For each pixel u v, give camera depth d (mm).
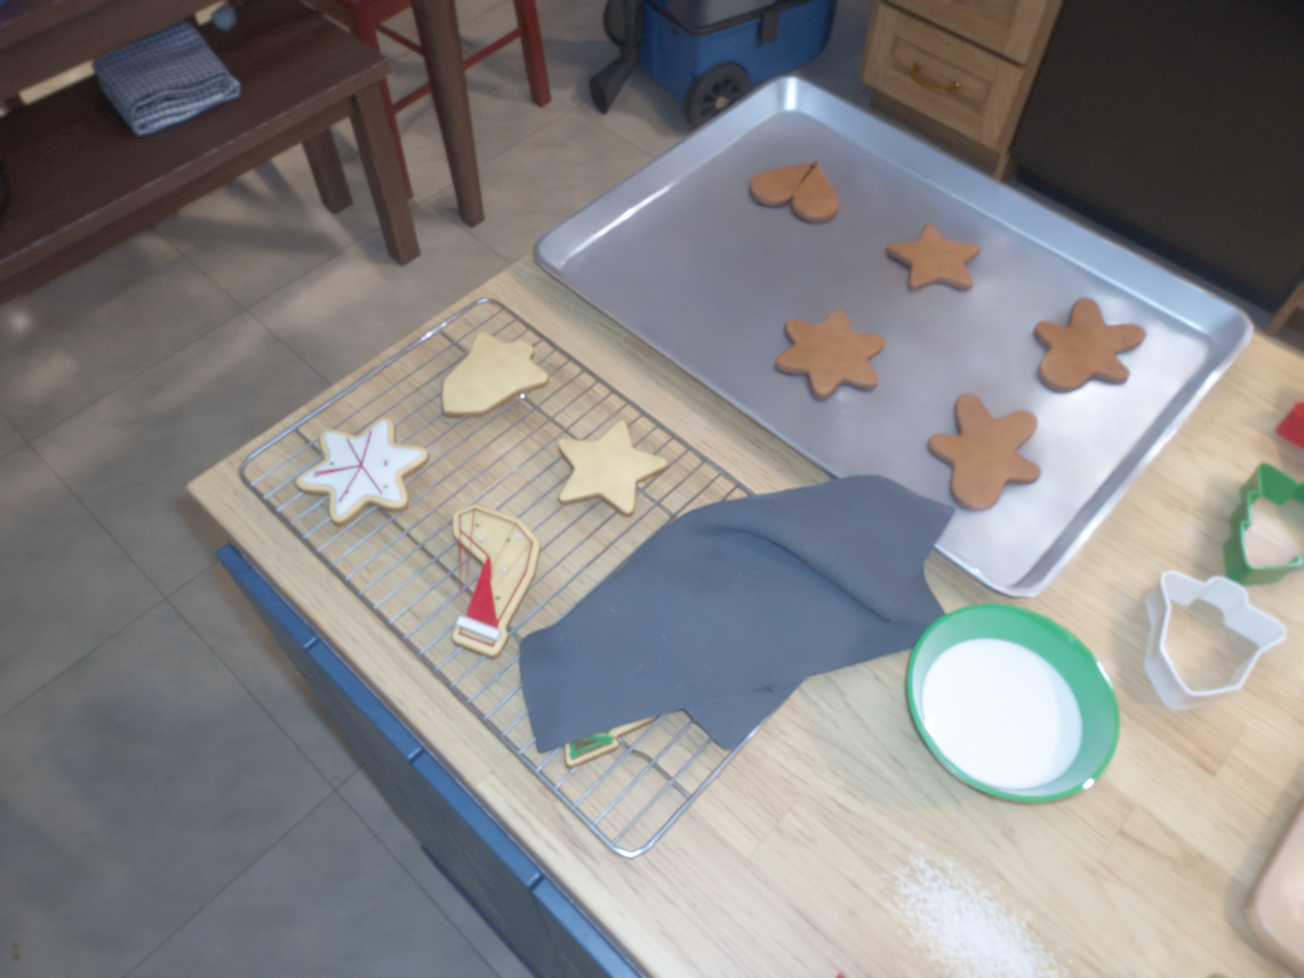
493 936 1340
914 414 686
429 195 2180
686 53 2157
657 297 747
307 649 633
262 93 1642
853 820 532
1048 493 650
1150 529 637
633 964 521
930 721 533
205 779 1455
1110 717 515
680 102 2377
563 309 740
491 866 644
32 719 1504
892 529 600
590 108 2360
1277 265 1838
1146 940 500
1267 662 586
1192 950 498
